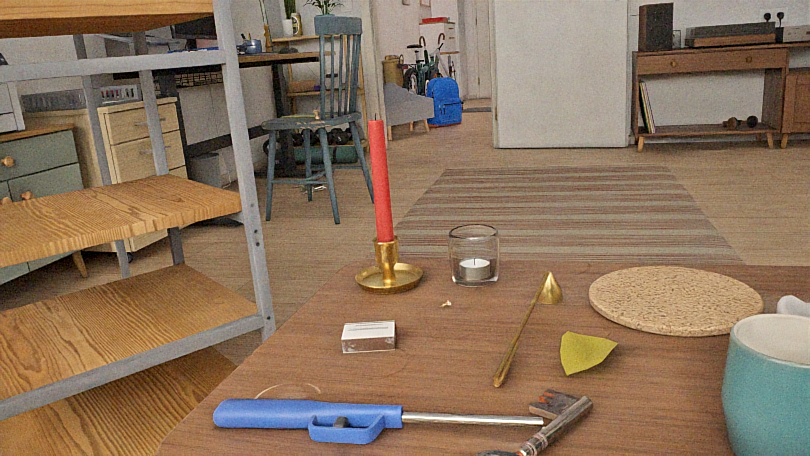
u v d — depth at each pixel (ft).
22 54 7.976
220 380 4.330
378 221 2.564
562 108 13.367
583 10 12.654
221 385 1.918
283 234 8.610
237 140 3.502
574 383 1.777
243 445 1.608
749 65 11.418
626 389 1.725
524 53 13.367
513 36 13.360
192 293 4.256
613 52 12.647
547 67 13.255
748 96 12.650
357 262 2.957
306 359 2.044
